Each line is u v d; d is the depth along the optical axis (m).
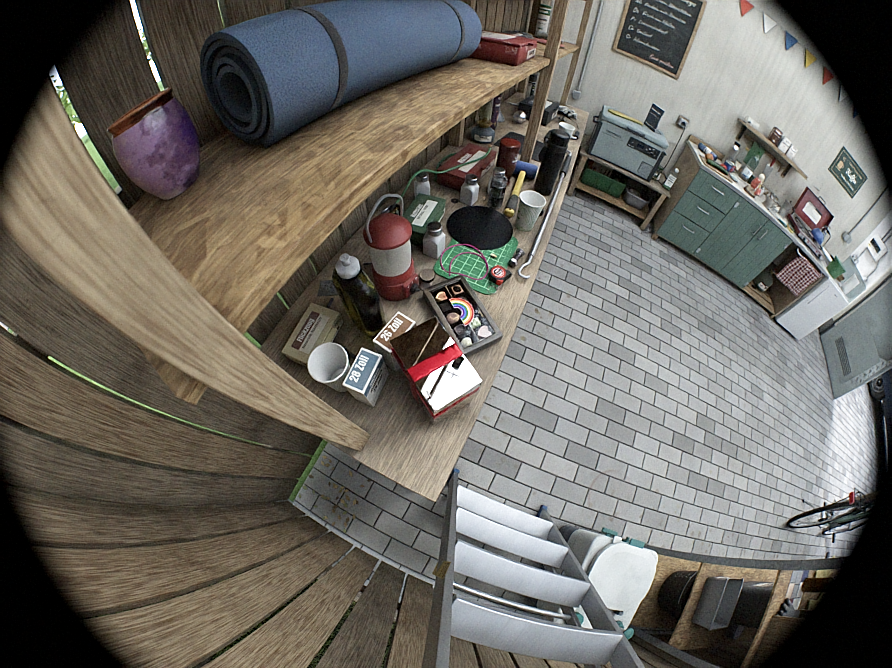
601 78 1.694
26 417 0.114
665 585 0.820
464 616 0.351
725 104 1.212
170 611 0.181
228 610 0.282
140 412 0.352
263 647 0.244
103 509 0.240
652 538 1.062
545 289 1.803
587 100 1.926
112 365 0.282
